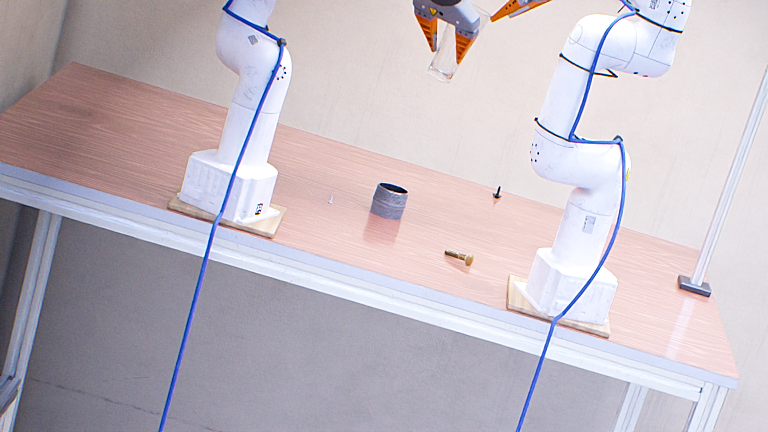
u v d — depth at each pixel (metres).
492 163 4.043
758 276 4.128
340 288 3.094
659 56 2.999
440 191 3.697
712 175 4.049
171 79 3.984
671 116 4.005
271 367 4.208
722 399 3.154
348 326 4.174
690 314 3.415
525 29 3.943
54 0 3.782
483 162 4.042
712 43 3.951
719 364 3.179
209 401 4.238
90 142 3.272
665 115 4.004
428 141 4.027
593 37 2.948
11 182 3.037
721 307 4.153
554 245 3.146
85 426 4.261
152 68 3.976
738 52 3.957
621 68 2.999
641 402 3.962
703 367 3.134
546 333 3.107
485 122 4.012
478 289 3.159
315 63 3.970
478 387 4.222
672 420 4.247
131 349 4.196
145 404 4.241
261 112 3.048
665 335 3.242
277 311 4.162
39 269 3.874
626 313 3.295
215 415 4.249
